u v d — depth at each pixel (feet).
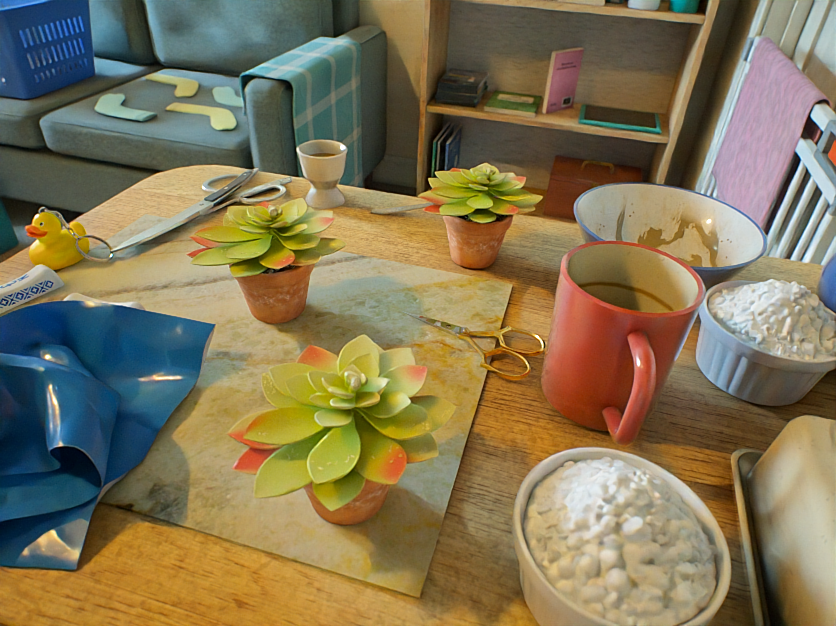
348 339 1.406
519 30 6.396
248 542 0.970
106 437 1.002
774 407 1.298
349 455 0.838
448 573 0.950
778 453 1.005
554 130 6.894
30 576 0.914
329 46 5.646
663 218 1.759
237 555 0.958
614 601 0.749
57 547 0.936
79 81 6.334
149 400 1.181
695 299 1.066
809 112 3.172
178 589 0.908
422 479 1.088
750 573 0.925
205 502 1.027
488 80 6.781
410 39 6.855
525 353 1.375
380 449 0.870
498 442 1.179
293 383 0.920
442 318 1.491
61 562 0.925
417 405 0.921
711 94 6.187
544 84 6.637
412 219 1.943
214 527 0.989
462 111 6.231
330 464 0.819
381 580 0.928
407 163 7.704
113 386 1.238
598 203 1.719
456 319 1.490
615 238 1.757
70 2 5.919
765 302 1.247
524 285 1.651
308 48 5.536
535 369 1.364
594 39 6.244
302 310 1.469
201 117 5.546
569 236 1.898
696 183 6.021
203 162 5.240
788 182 3.463
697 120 6.496
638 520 0.767
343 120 5.874
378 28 6.642
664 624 0.744
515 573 0.955
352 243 1.797
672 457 1.168
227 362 1.321
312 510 1.024
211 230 1.328
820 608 0.775
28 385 1.038
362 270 1.655
